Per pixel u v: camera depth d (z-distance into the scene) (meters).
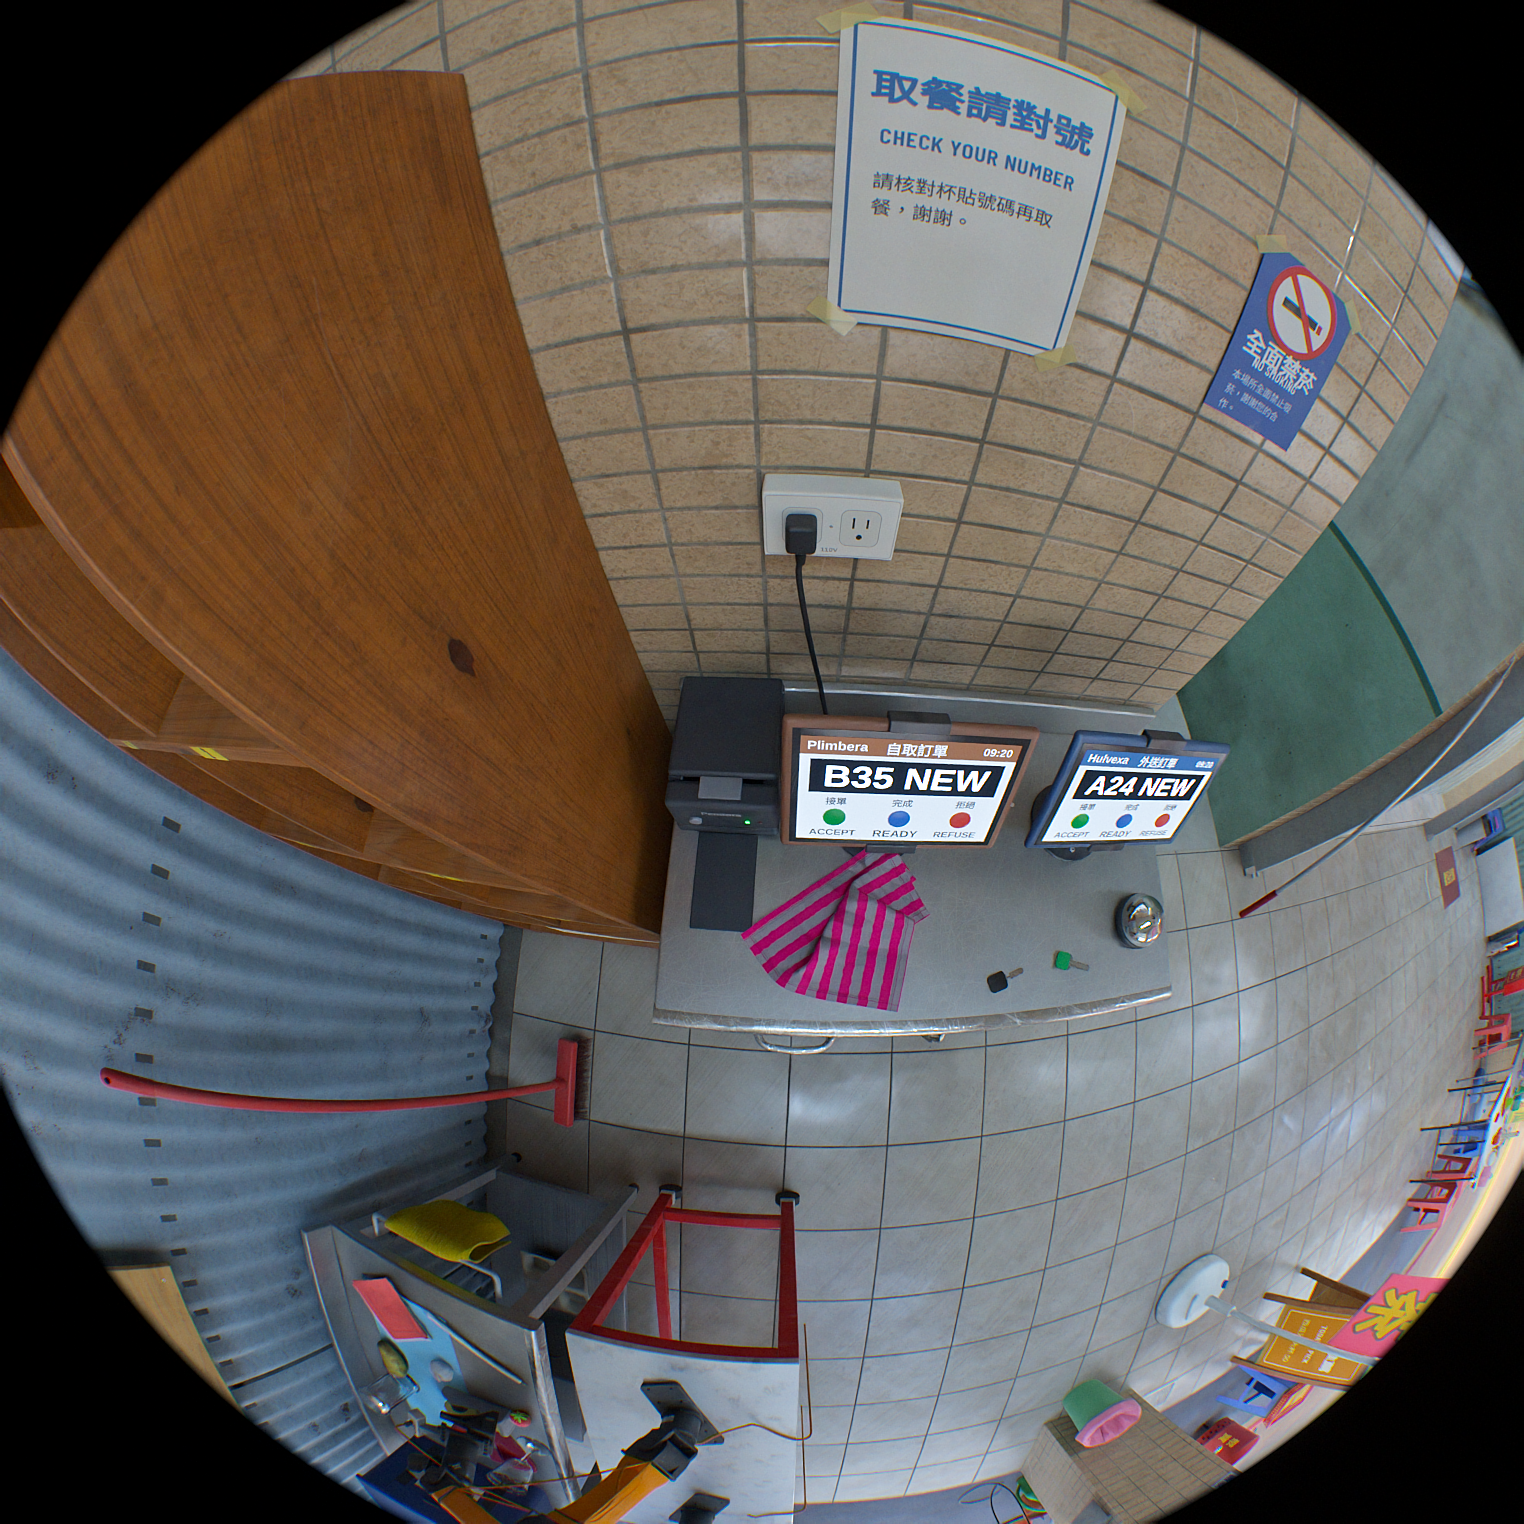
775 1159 1.095
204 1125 0.208
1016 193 0.131
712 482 0.386
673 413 0.321
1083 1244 0.854
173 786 0.319
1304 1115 0.855
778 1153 1.104
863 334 0.255
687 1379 0.307
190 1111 0.196
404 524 0.189
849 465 0.364
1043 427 0.299
